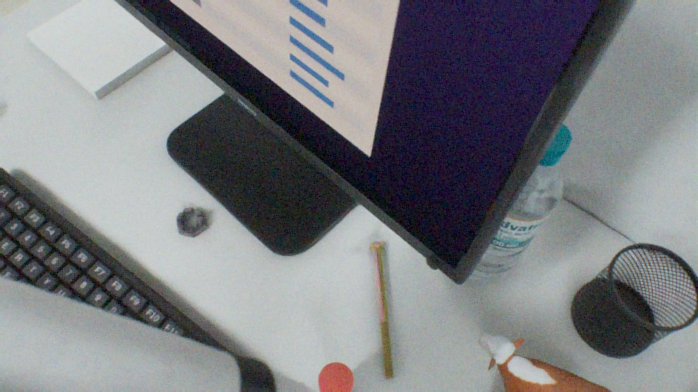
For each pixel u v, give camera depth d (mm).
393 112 407
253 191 648
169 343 249
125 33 765
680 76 477
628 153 568
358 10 369
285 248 612
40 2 814
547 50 286
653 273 622
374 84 403
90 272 579
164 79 746
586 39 268
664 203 581
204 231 634
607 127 564
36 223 606
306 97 480
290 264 616
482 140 359
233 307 589
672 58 471
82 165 674
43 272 582
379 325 584
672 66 476
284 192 649
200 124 695
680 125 509
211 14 512
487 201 392
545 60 290
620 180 599
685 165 534
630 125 544
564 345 578
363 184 500
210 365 252
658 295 609
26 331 215
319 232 625
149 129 704
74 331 225
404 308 594
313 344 572
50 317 223
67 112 714
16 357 212
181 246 623
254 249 624
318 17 403
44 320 221
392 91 394
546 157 428
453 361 567
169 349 246
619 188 608
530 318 592
